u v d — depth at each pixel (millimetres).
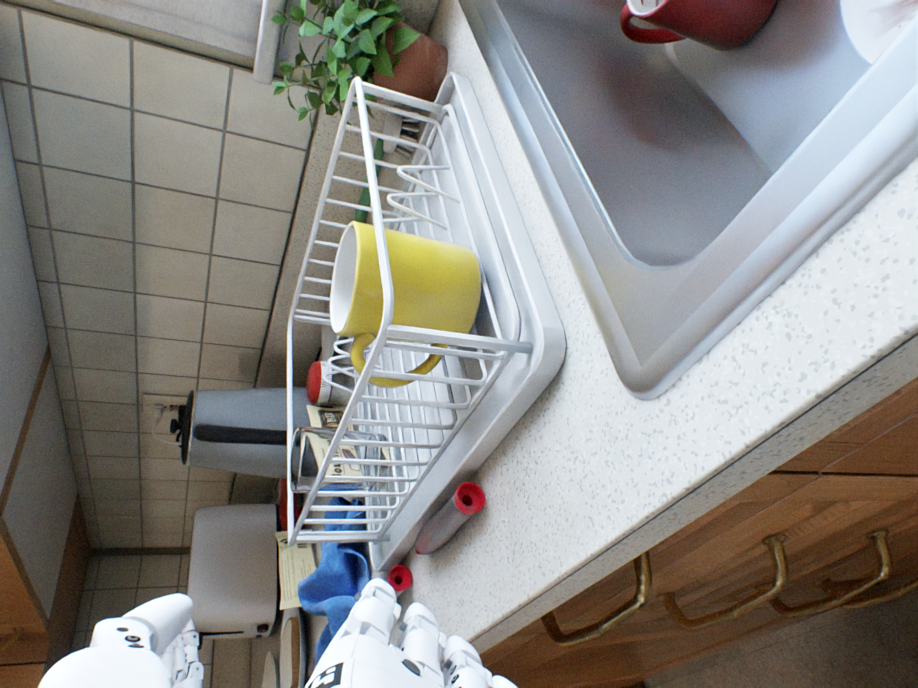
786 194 221
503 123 464
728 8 447
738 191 415
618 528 293
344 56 573
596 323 322
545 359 346
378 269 388
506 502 399
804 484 398
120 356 1029
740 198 408
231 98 706
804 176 215
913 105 180
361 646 141
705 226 361
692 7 443
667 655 1038
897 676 944
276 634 1242
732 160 450
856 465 386
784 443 233
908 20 354
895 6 361
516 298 405
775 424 219
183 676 633
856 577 766
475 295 419
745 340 235
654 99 479
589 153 372
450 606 463
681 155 421
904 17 356
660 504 269
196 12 621
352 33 586
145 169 758
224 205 824
